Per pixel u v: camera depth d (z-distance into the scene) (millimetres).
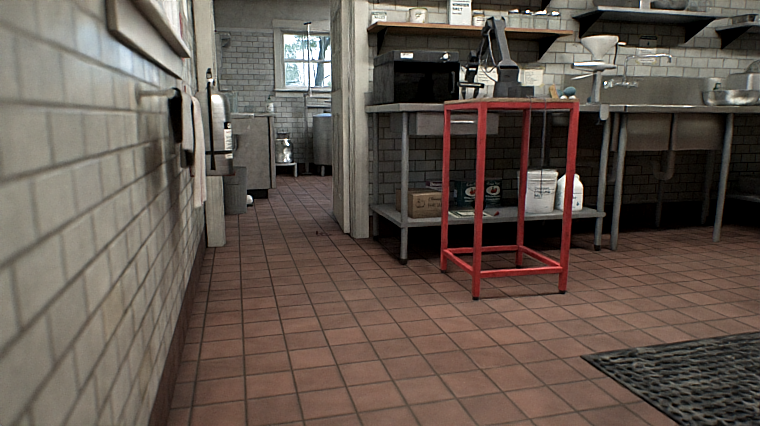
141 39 1210
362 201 3601
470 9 3472
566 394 1585
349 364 1778
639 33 3940
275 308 2302
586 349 1893
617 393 1591
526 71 3760
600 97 3775
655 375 1681
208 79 2449
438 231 3807
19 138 545
